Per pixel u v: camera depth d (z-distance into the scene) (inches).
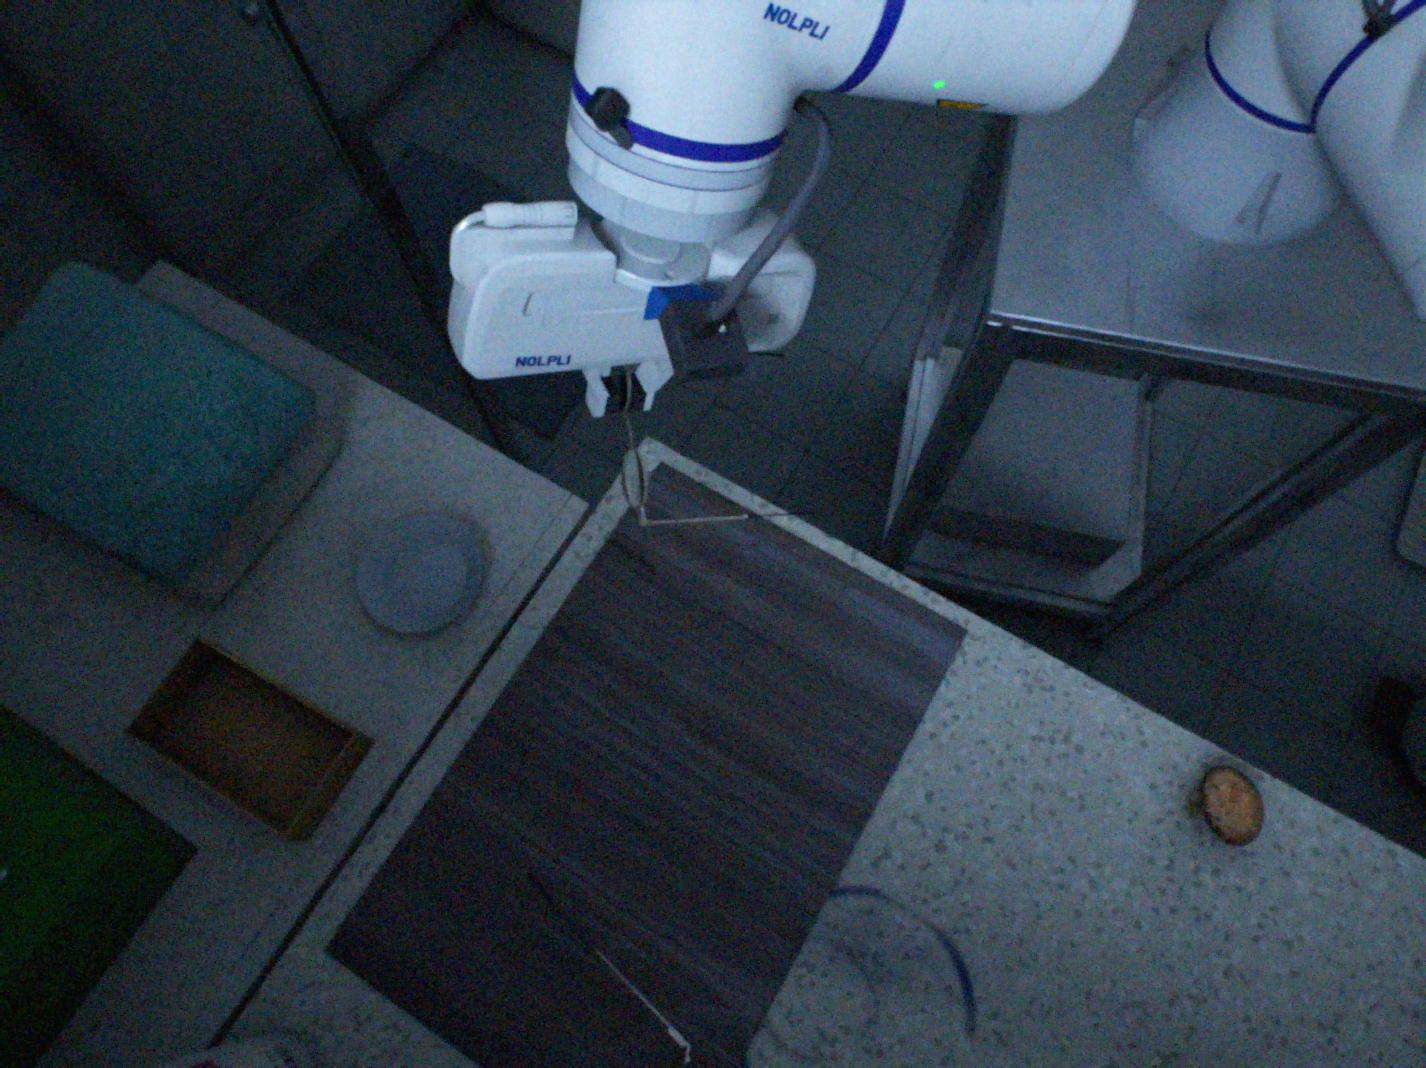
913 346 69.91
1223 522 44.21
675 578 26.34
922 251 72.98
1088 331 31.86
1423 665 60.59
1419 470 64.54
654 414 68.28
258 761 24.72
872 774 24.31
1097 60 16.34
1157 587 50.66
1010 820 23.89
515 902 23.36
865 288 71.85
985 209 49.01
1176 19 36.73
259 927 23.33
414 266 42.90
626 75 14.95
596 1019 22.39
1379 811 57.42
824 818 23.94
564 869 23.62
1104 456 55.54
